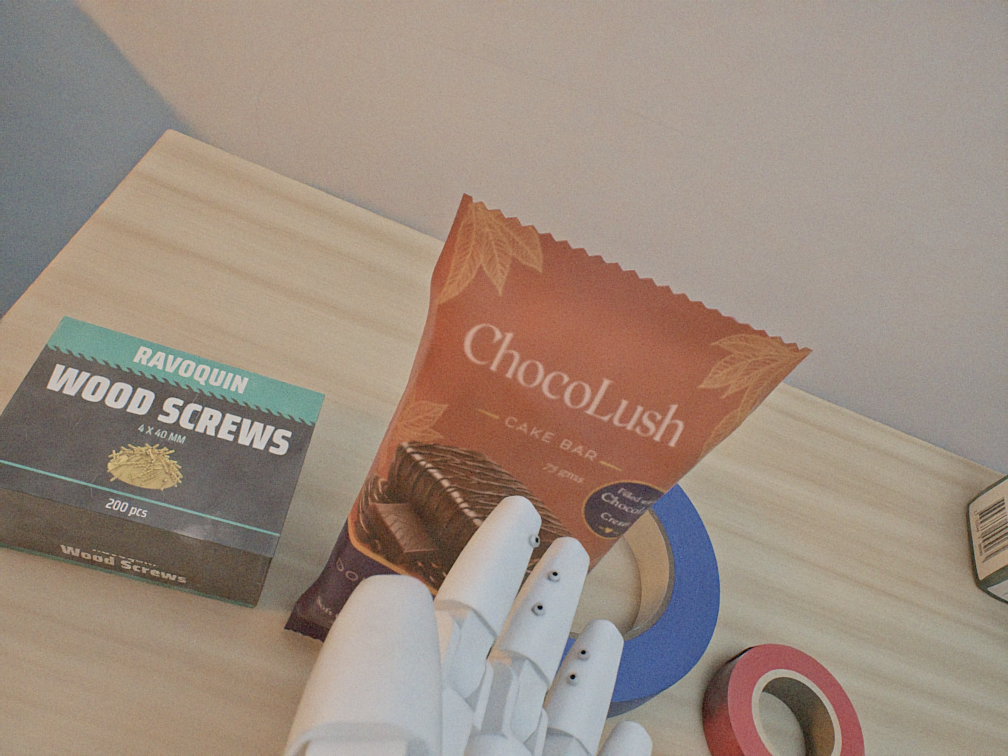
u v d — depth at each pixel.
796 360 0.169
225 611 0.291
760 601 0.376
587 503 0.197
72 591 0.277
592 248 0.497
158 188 0.399
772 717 0.342
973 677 0.394
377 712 0.071
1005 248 0.446
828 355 0.524
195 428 0.276
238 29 0.435
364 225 0.434
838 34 0.381
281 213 0.418
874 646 0.384
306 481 0.333
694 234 0.476
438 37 0.418
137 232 0.378
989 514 0.445
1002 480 0.448
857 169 0.428
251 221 0.407
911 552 0.430
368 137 0.469
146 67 0.463
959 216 0.437
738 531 0.397
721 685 0.328
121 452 0.262
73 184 0.537
